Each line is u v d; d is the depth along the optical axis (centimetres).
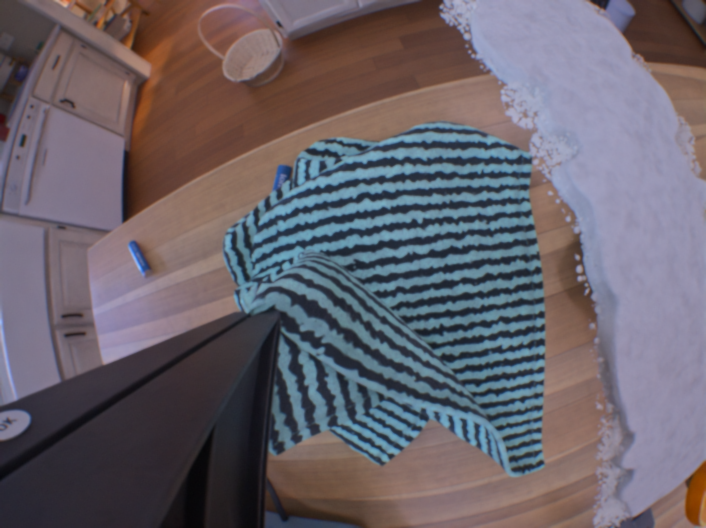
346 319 11.9
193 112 139.0
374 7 116.2
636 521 11.2
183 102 142.1
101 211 117.4
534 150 5.5
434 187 17.6
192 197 23.9
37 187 77.7
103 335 26.6
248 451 6.3
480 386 17.6
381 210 17.3
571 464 15.4
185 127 139.3
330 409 12.4
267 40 121.7
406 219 17.4
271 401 8.2
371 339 12.5
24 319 63.6
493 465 17.0
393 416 18.5
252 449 6.3
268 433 7.5
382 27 117.2
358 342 12.0
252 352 5.5
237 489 5.2
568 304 16.8
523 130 18.1
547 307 17.2
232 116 131.6
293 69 125.8
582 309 16.5
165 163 140.7
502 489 16.6
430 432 18.3
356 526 17.6
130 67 138.0
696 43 64.8
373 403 13.7
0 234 56.5
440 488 17.7
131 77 142.9
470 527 16.7
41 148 78.7
